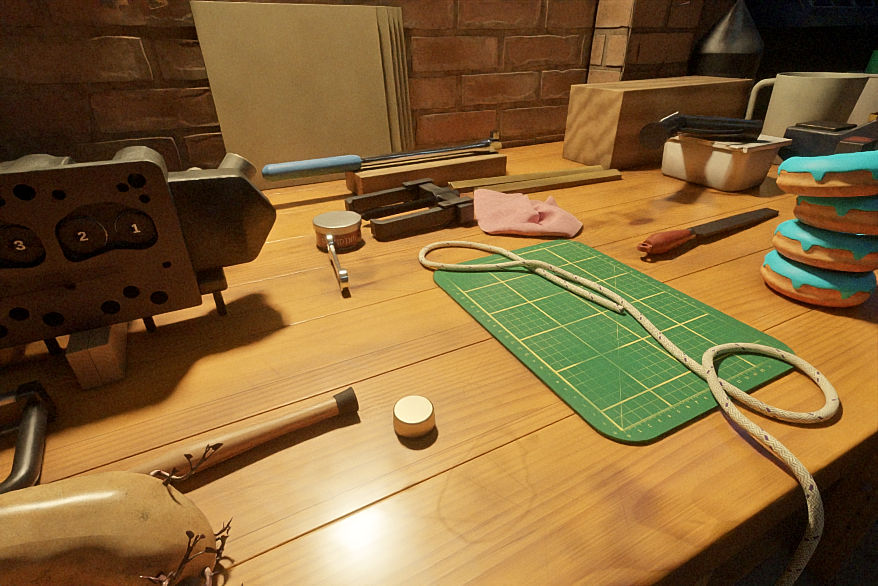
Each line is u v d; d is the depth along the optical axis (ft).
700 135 2.577
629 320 1.439
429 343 1.356
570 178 2.737
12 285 1.099
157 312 1.279
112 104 2.429
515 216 2.164
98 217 1.145
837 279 1.463
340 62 2.684
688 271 1.757
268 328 1.431
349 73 2.725
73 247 1.140
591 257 1.845
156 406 1.134
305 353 1.317
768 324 1.438
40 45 2.214
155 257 1.216
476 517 0.868
